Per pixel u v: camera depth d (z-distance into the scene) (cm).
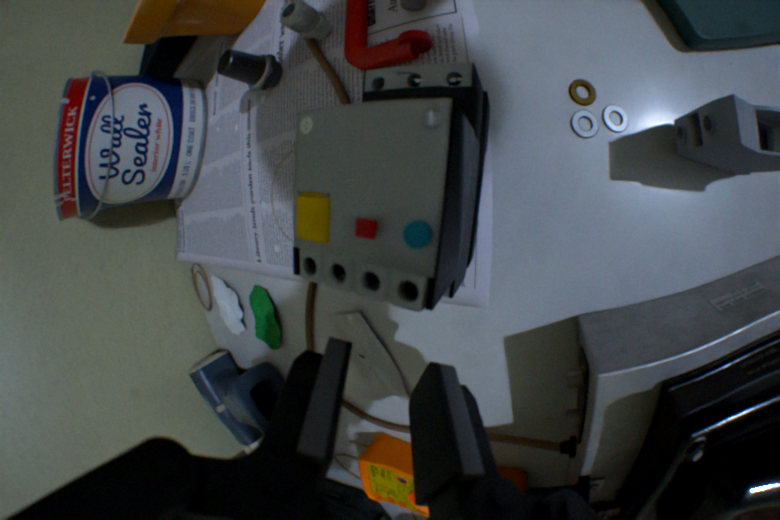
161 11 8.4
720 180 5.9
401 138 5.7
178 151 21.6
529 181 11.7
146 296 27.7
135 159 17.4
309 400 5.2
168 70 25.2
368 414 21.0
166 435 23.5
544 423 13.8
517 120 11.2
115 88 12.4
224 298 27.4
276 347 24.4
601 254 10.8
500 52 10.5
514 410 14.7
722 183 5.8
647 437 5.9
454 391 6.3
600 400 7.3
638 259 9.8
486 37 10.6
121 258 25.0
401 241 6.3
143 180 19.8
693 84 5.2
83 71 13.8
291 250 20.4
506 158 12.0
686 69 5.1
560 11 8.1
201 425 29.0
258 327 25.1
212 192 24.9
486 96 9.7
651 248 9.3
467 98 7.7
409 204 6.0
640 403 6.4
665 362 5.8
